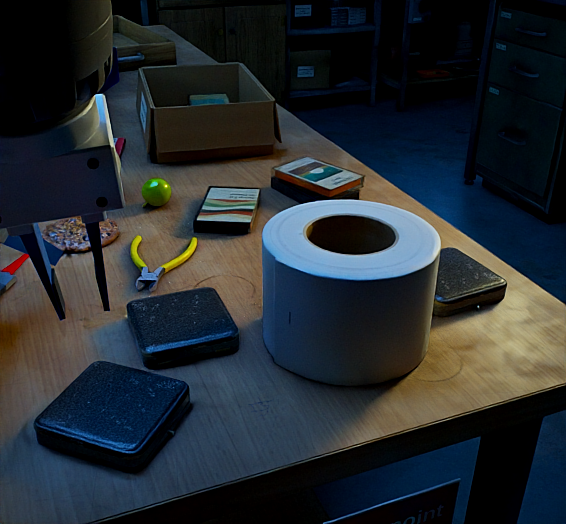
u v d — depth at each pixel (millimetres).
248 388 578
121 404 529
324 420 543
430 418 546
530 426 680
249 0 3472
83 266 761
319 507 1214
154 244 808
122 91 1404
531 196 2719
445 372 598
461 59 4430
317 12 3824
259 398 566
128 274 746
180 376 591
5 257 778
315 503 1222
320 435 529
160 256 782
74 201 371
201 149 1028
